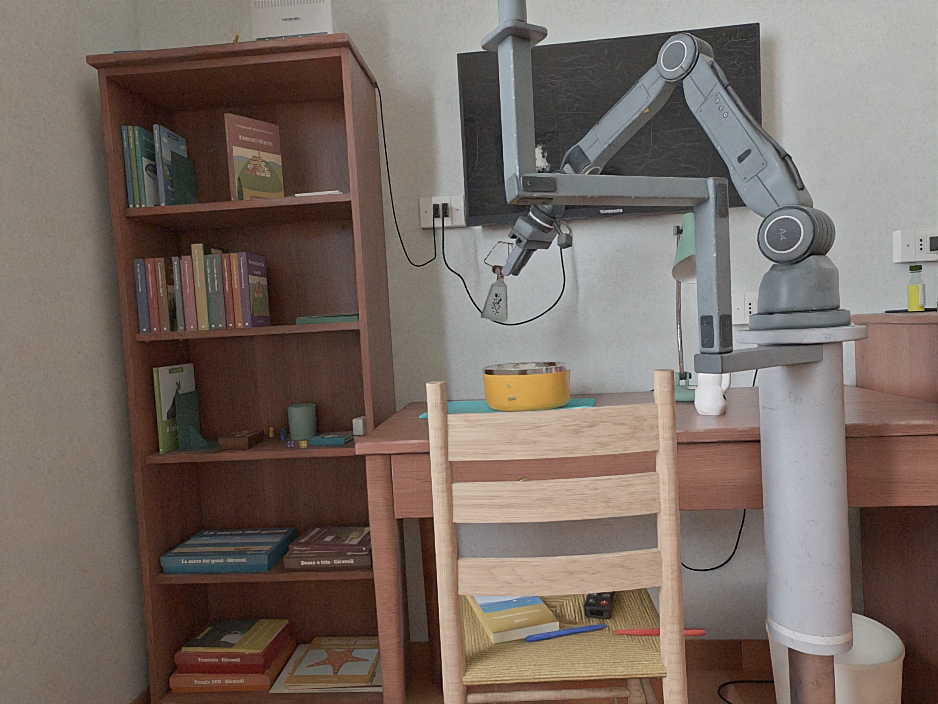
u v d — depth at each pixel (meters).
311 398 1.679
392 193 1.650
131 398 1.459
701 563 1.634
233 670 1.522
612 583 0.872
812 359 0.899
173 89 1.514
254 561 1.487
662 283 1.603
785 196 0.939
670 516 0.866
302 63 1.403
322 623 1.711
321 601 1.708
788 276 0.921
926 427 1.029
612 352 1.623
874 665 1.157
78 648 1.352
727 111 1.000
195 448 1.541
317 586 1.707
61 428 1.330
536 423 0.848
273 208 1.453
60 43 1.395
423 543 1.620
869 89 1.536
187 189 1.548
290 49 1.371
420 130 1.634
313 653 1.622
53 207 1.342
